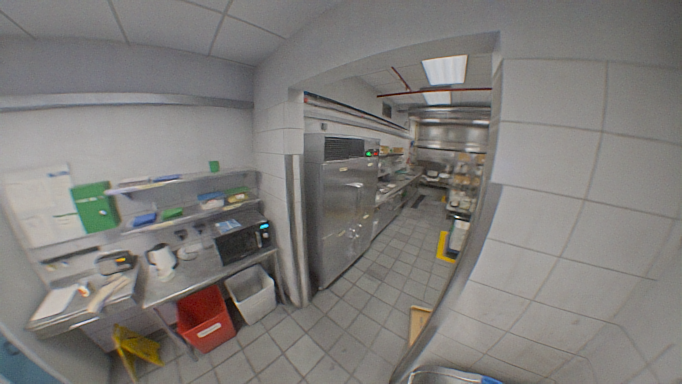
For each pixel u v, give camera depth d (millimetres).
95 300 411
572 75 188
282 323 1370
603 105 149
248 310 1236
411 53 529
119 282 591
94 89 487
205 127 1158
